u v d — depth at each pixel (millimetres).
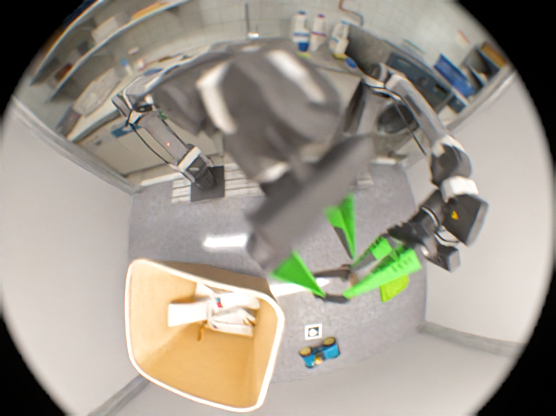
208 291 477
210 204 597
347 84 766
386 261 186
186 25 494
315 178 93
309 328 497
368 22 456
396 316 498
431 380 144
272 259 156
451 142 118
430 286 501
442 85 409
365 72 680
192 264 408
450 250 134
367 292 530
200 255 551
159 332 291
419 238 146
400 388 198
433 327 386
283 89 61
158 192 604
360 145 102
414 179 609
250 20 578
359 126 379
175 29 493
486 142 161
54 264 153
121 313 388
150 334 255
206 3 344
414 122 842
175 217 581
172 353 281
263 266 155
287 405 287
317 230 584
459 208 124
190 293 471
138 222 570
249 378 265
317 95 71
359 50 612
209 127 125
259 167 132
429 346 313
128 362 289
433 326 393
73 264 232
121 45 373
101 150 841
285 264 175
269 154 108
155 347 258
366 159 110
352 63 600
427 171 512
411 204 626
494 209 179
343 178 99
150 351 234
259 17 556
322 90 72
